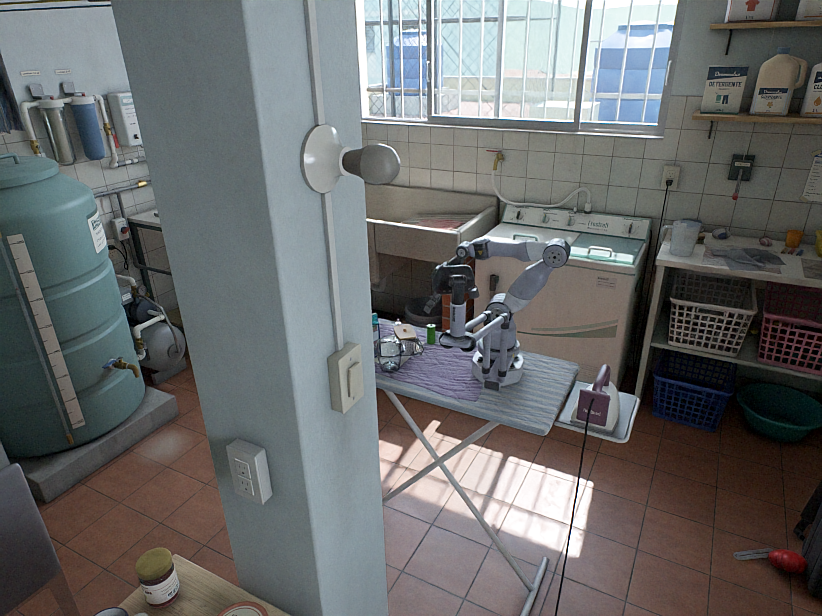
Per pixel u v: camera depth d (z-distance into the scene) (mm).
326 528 1134
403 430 2861
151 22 784
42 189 2298
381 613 1475
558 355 3012
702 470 2564
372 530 1329
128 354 2767
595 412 1441
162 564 1144
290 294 890
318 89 843
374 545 1355
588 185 3066
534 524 2301
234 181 828
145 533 2302
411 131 3434
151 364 3199
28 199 2232
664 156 2837
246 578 1294
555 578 2073
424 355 1795
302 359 952
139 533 2302
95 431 2630
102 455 2654
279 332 912
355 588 1307
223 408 1071
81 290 2433
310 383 986
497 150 3228
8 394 2391
